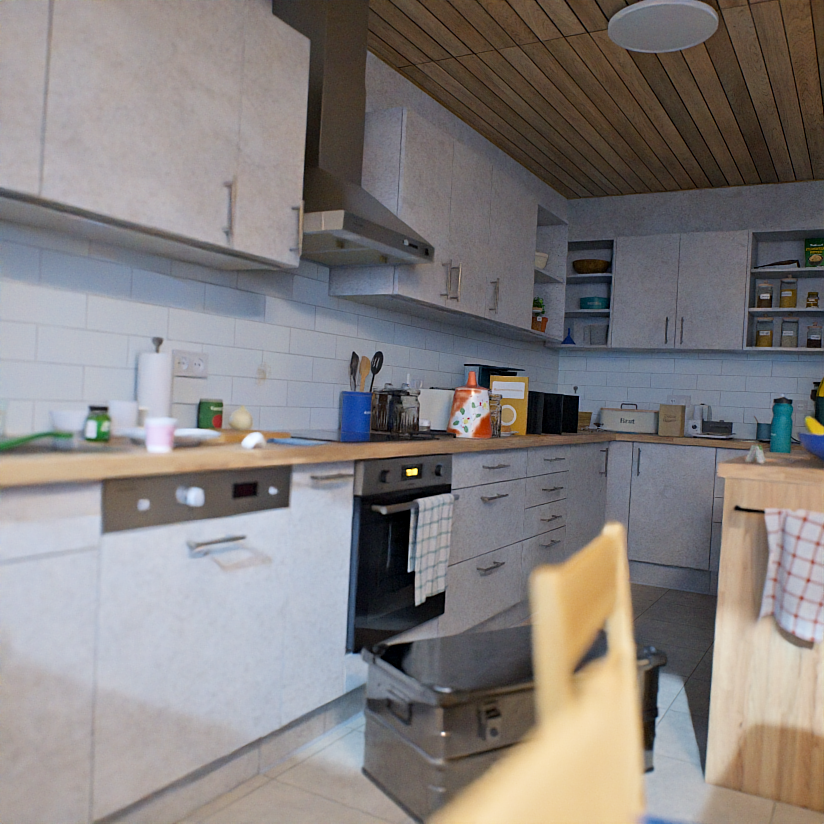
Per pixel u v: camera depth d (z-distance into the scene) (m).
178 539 1.762
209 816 1.922
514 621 3.727
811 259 4.594
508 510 3.420
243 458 1.876
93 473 1.508
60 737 1.516
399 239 2.693
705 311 4.793
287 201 2.413
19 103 1.636
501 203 3.794
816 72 3.296
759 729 2.157
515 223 3.954
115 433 1.921
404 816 1.974
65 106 1.731
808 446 2.199
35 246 2.038
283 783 2.109
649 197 5.297
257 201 2.295
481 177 3.587
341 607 2.340
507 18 2.995
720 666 2.211
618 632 1.183
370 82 3.356
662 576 4.720
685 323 4.851
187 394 2.531
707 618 4.048
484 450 3.169
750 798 2.146
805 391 4.809
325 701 2.293
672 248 4.895
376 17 3.043
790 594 2.050
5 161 1.618
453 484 2.943
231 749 1.949
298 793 2.060
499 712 1.955
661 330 4.923
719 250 4.757
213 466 1.790
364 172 3.082
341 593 2.337
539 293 4.811
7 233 1.968
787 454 2.756
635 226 5.342
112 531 1.600
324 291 3.139
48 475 1.423
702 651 3.479
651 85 3.542
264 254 2.335
